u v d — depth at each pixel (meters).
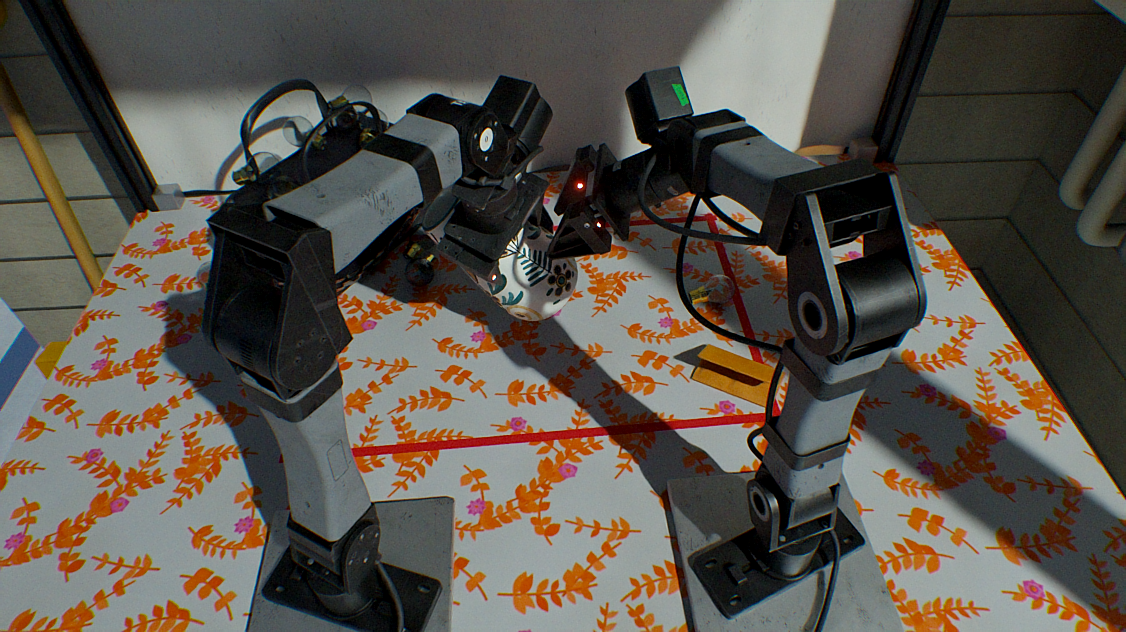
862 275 0.510
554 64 1.215
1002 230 1.629
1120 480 1.298
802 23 1.187
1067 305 1.424
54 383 1.011
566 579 0.795
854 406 0.617
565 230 0.835
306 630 0.747
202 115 1.221
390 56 1.161
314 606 0.754
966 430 0.919
